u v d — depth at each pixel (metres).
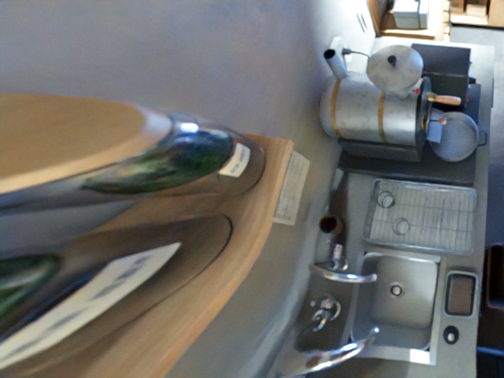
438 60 0.900
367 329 0.842
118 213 0.420
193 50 0.437
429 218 0.945
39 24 0.377
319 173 0.905
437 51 0.917
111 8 0.399
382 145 0.857
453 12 2.452
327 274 0.590
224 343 0.615
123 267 0.323
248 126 0.540
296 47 0.698
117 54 0.397
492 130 2.042
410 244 0.906
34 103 0.312
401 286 0.982
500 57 2.359
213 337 0.588
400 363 0.748
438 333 0.775
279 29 0.607
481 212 0.957
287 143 0.465
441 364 0.747
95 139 0.295
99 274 0.317
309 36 0.755
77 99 0.315
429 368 0.744
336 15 0.901
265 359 0.742
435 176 0.948
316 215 0.894
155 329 0.362
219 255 0.383
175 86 0.424
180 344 0.358
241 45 0.500
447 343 0.761
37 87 0.375
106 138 0.295
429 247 0.814
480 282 0.854
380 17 1.336
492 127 2.053
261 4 0.537
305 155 0.807
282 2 0.599
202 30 0.447
